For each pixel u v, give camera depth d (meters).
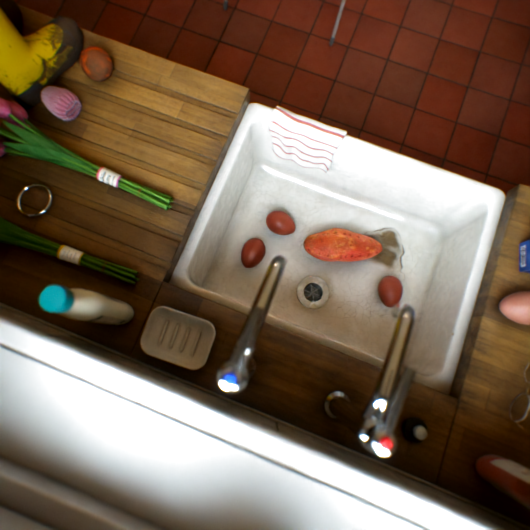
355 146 0.814
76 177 0.757
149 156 0.765
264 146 0.946
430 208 0.923
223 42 1.859
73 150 0.769
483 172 1.720
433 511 0.434
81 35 0.800
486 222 0.783
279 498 0.437
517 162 1.729
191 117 0.782
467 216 0.868
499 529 0.438
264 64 1.832
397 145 1.747
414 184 0.850
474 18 1.875
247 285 0.979
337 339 0.950
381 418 0.464
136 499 0.438
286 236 1.004
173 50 1.849
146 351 0.669
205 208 0.788
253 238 0.959
